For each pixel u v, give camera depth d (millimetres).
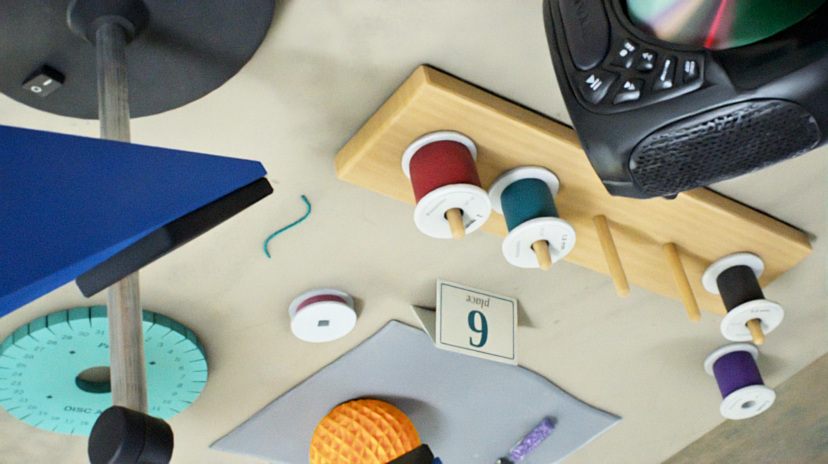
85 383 947
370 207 855
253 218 843
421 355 995
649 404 1121
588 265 913
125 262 107
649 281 942
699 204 882
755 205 928
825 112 584
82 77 693
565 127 822
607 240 858
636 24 637
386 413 1003
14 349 888
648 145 608
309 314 910
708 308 983
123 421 494
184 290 888
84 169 91
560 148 812
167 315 906
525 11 747
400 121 769
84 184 90
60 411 955
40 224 80
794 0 592
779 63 581
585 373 1063
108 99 615
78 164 91
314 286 910
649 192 630
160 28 674
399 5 727
